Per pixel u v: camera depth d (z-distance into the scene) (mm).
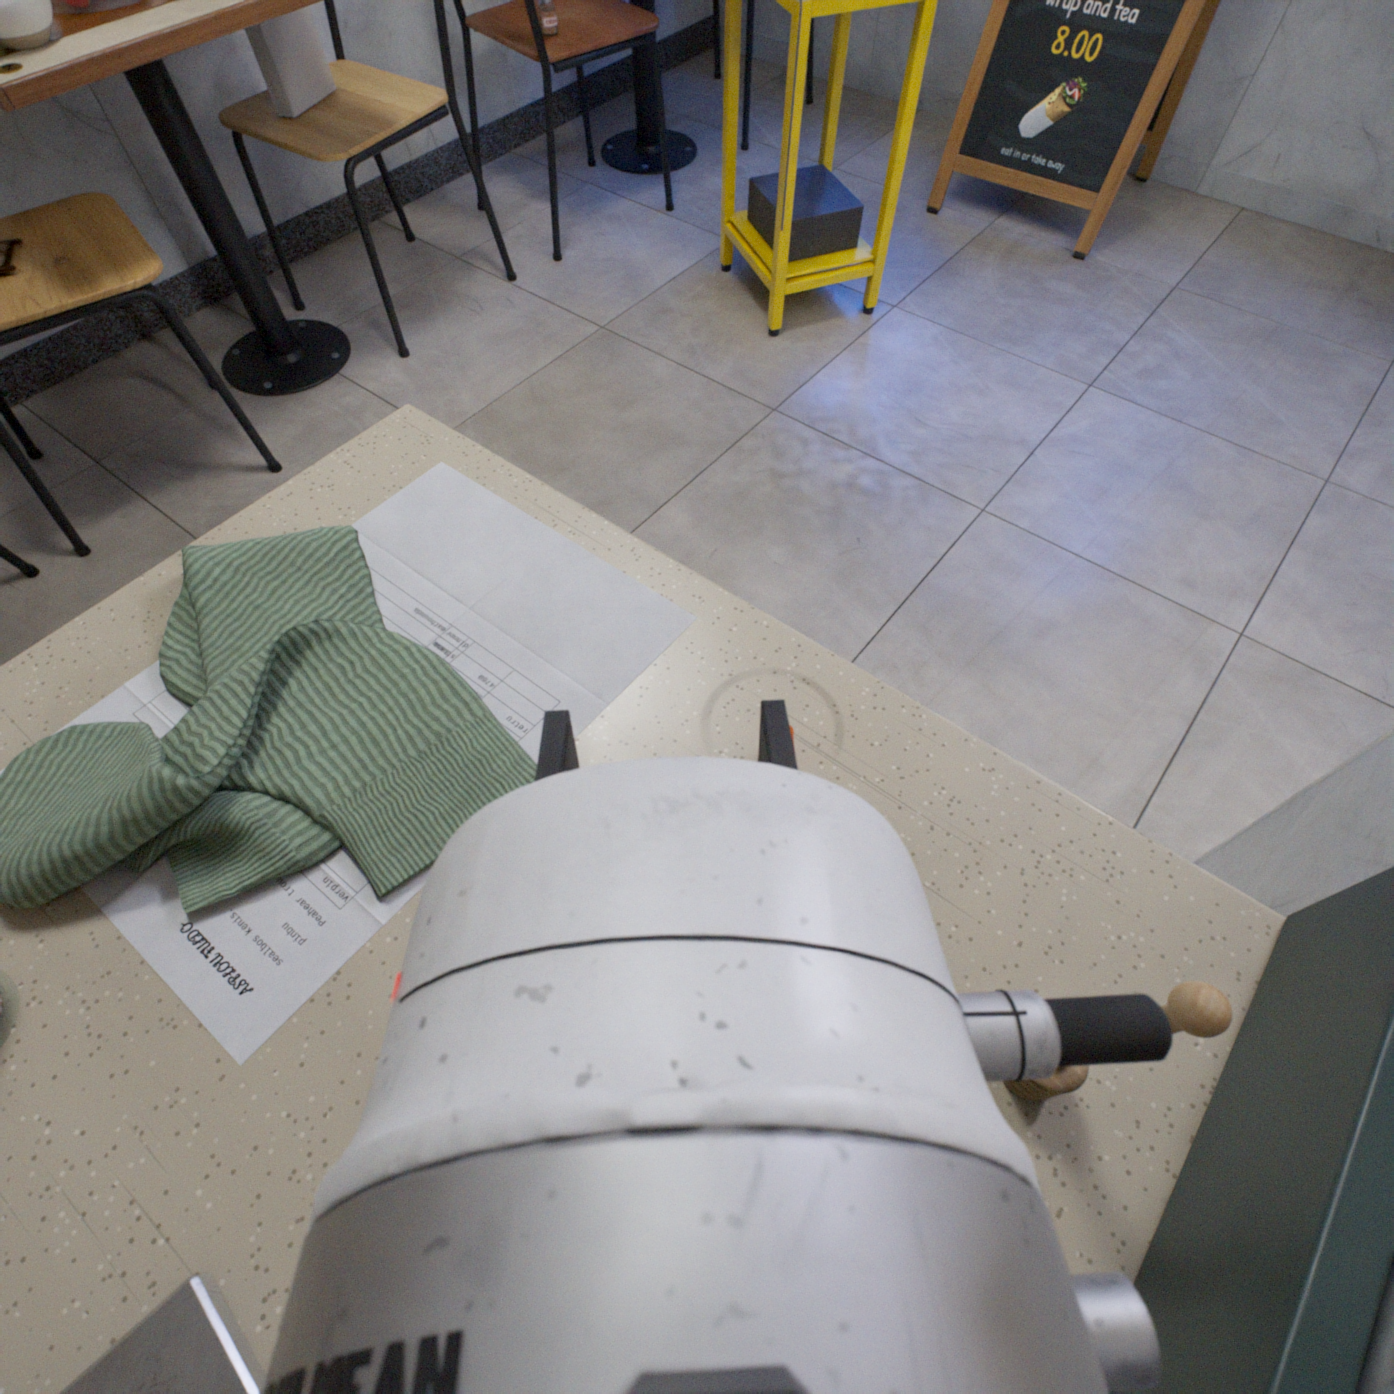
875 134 2641
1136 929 290
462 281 2185
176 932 291
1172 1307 210
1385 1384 176
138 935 290
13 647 1523
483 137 2485
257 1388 216
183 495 1742
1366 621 1542
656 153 2550
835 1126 62
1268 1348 171
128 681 350
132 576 1617
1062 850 307
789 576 1609
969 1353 53
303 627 339
